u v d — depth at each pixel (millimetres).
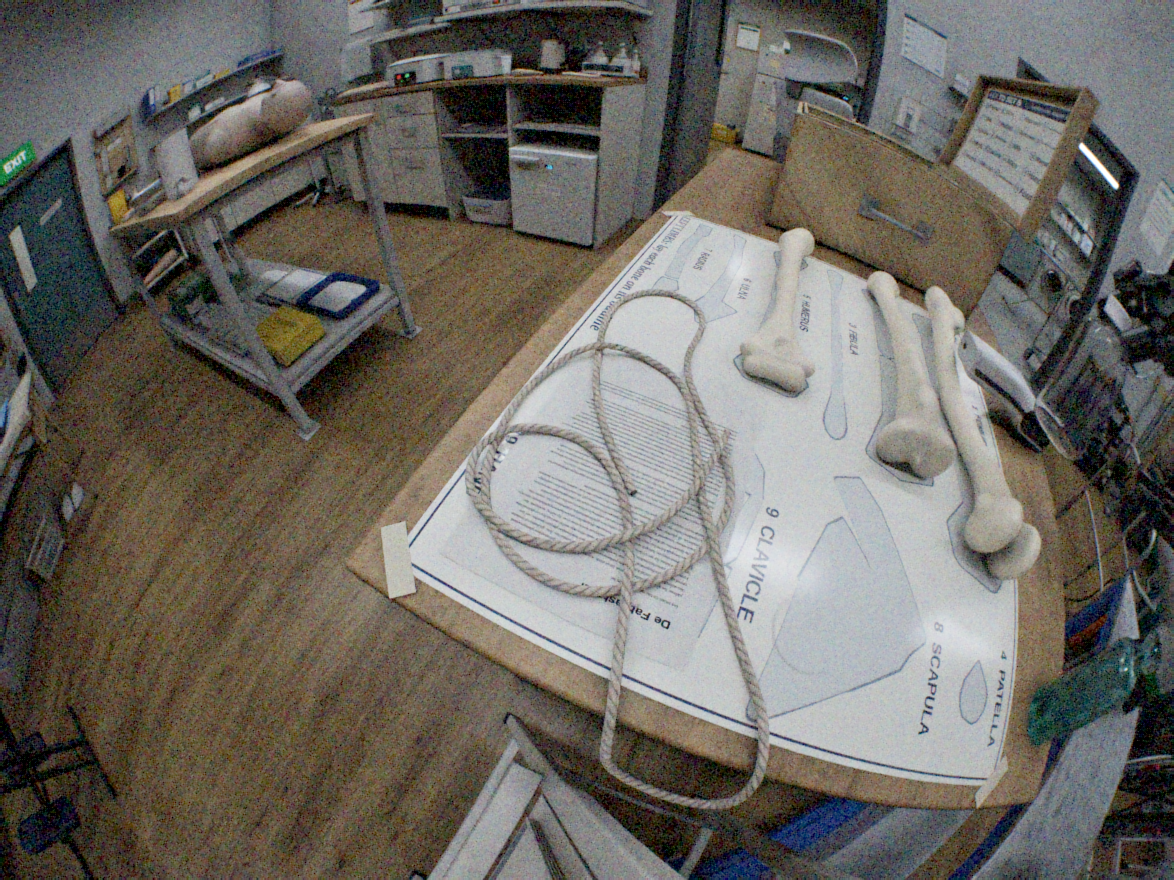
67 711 501
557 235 2058
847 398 352
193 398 1434
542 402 333
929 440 271
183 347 1666
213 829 547
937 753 171
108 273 1705
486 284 1852
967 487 297
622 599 231
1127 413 851
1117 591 261
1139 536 821
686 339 387
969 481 301
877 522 276
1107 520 1129
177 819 509
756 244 533
